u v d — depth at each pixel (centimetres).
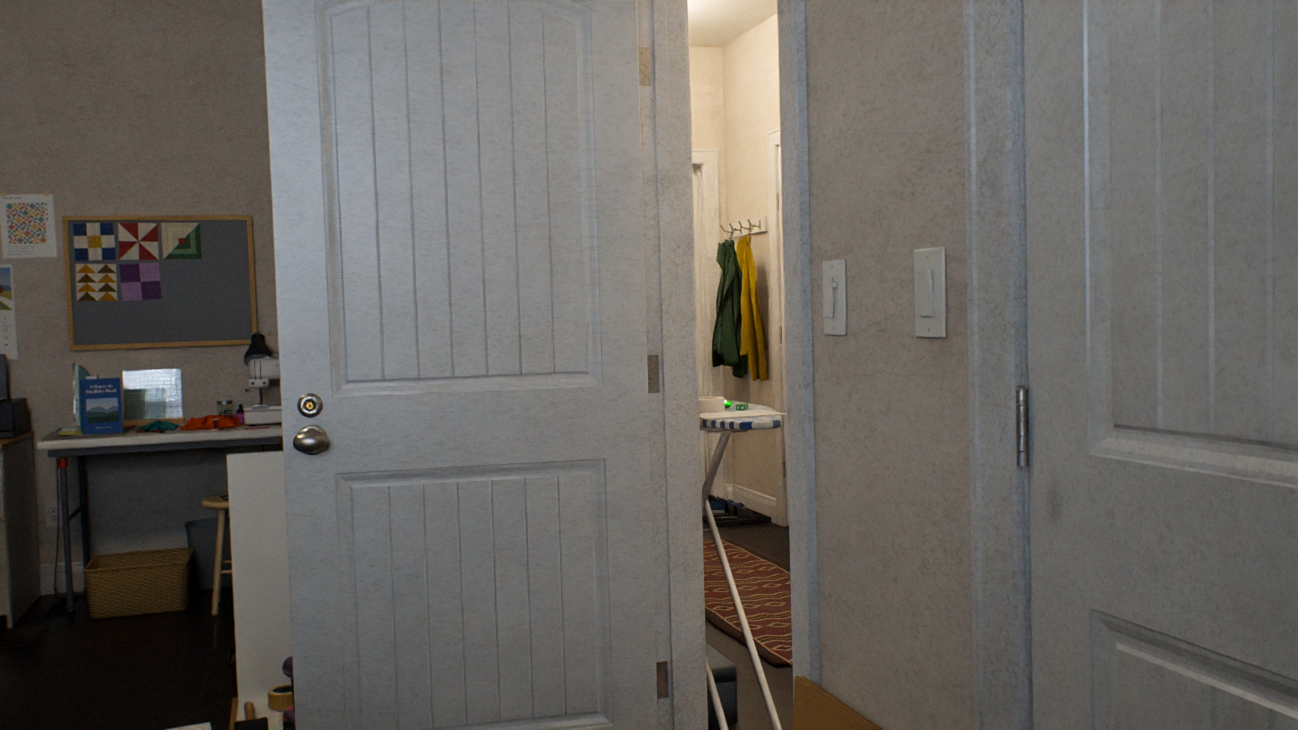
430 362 265.0
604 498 274.5
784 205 197.0
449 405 265.7
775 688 372.3
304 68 256.1
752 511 683.8
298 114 256.2
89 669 416.2
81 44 532.5
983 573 145.3
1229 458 109.9
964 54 143.7
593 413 272.8
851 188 176.9
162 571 493.3
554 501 272.3
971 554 146.9
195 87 547.1
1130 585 122.5
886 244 167.5
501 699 271.7
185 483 552.7
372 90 259.9
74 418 516.2
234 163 553.4
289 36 255.1
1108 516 125.3
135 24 538.6
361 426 261.9
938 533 157.6
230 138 552.4
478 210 265.7
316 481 260.4
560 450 271.5
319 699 262.6
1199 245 112.1
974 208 143.4
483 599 269.8
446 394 265.5
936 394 156.5
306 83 256.3
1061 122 129.9
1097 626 128.3
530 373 269.9
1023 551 139.4
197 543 532.6
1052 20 130.6
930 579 160.1
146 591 492.2
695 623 285.7
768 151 643.2
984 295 142.5
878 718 176.1
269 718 352.3
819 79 185.5
